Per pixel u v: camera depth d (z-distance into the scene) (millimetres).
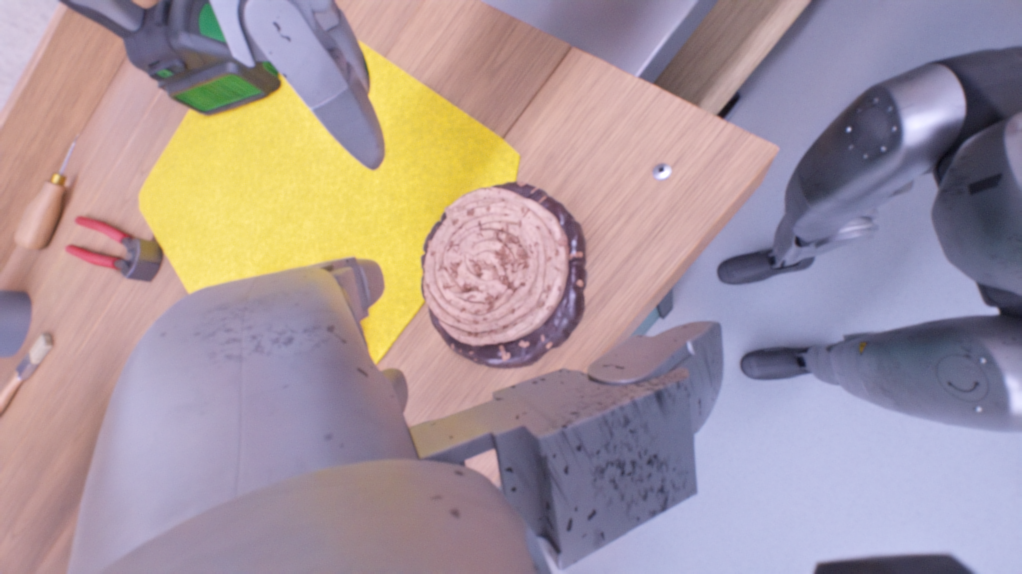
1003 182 268
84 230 464
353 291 139
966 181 293
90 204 468
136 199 429
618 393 74
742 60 633
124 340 394
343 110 122
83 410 403
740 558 900
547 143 246
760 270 935
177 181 396
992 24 876
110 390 390
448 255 224
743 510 912
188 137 401
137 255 372
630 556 986
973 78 314
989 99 304
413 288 263
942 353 334
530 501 71
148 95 455
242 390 51
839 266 914
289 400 51
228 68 322
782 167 991
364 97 126
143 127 448
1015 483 755
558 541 68
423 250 243
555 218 205
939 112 328
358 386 56
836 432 869
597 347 214
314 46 106
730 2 654
